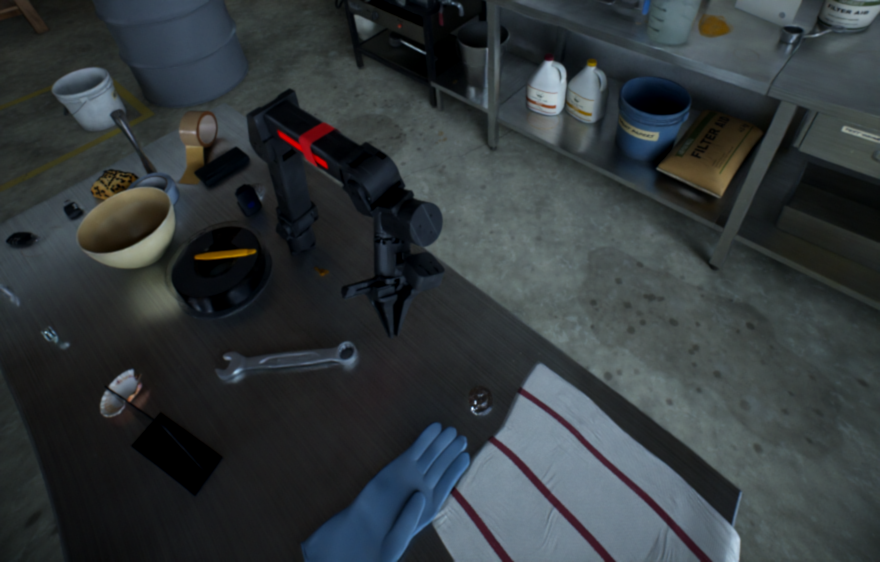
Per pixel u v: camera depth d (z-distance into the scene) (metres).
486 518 0.810
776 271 2.033
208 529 0.835
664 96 2.234
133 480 0.893
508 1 1.996
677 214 2.259
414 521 0.800
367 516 0.816
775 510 1.530
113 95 2.959
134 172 1.438
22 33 3.881
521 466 0.854
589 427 0.888
